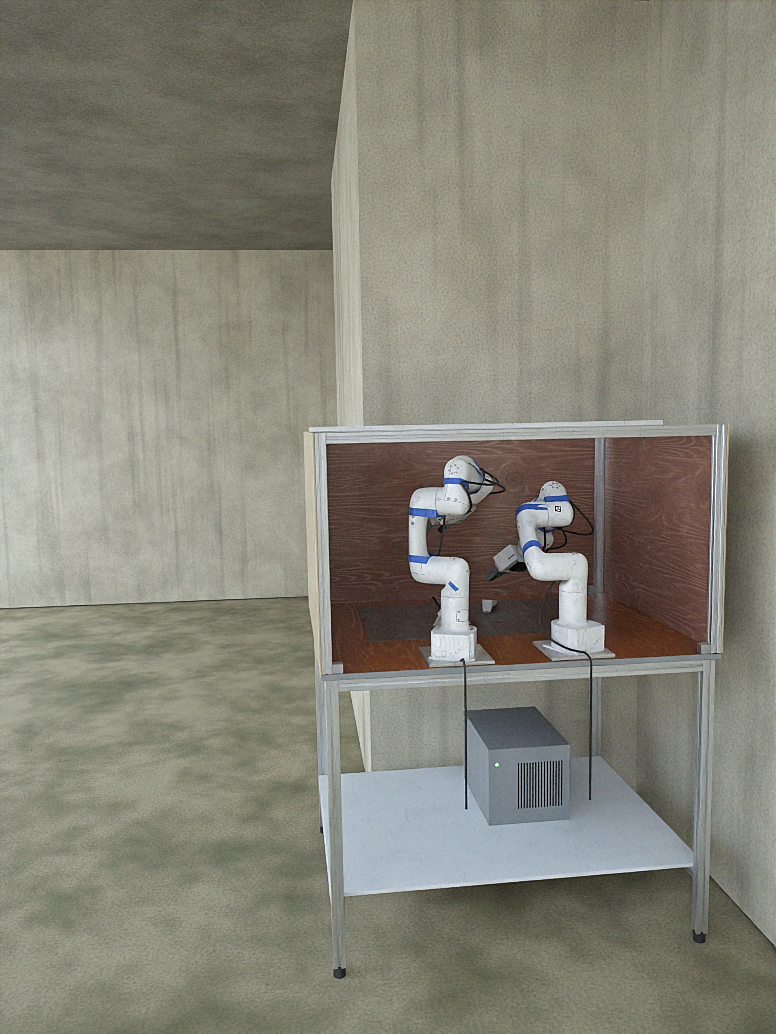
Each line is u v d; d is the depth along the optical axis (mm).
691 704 2974
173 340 7403
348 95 3497
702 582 2495
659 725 3252
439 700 3384
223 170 5101
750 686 2572
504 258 3205
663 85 3043
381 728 3374
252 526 7662
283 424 7583
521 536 2477
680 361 2976
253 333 7464
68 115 4168
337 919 2374
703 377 2810
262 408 7548
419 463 3167
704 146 2754
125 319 7343
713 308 2728
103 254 7262
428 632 2707
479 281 3205
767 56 2375
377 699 3358
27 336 7279
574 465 3241
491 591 3259
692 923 2534
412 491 3176
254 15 3199
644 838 2675
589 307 3259
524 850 2615
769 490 2434
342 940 2375
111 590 7603
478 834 2723
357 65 3071
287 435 7598
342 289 4427
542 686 3421
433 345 3216
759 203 2439
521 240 3203
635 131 3198
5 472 7393
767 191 2396
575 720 3452
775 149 2350
